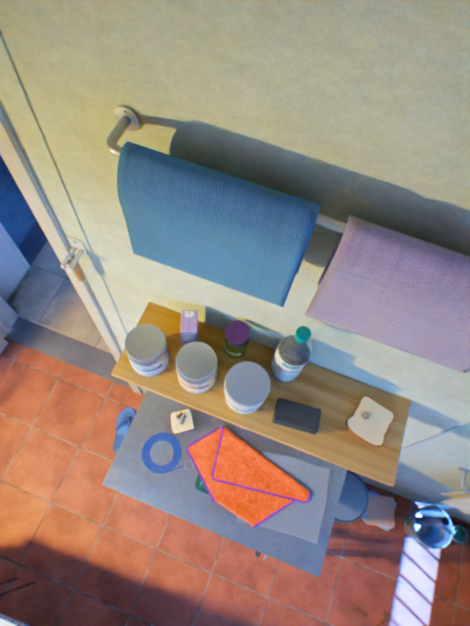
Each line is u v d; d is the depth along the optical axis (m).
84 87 0.664
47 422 2.454
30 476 2.331
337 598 2.180
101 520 2.264
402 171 0.586
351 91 0.516
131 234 0.775
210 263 0.765
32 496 2.291
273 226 0.628
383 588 2.210
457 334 0.680
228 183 0.620
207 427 1.706
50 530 2.230
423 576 2.244
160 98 0.630
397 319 0.705
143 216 0.707
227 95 0.584
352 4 0.436
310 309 0.776
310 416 1.158
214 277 0.803
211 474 1.625
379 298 0.669
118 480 1.606
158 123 0.674
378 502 2.349
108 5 0.533
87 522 2.256
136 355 1.103
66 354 2.625
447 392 1.104
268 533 1.562
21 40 0.629
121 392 2.551
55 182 0.928
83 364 2.605
